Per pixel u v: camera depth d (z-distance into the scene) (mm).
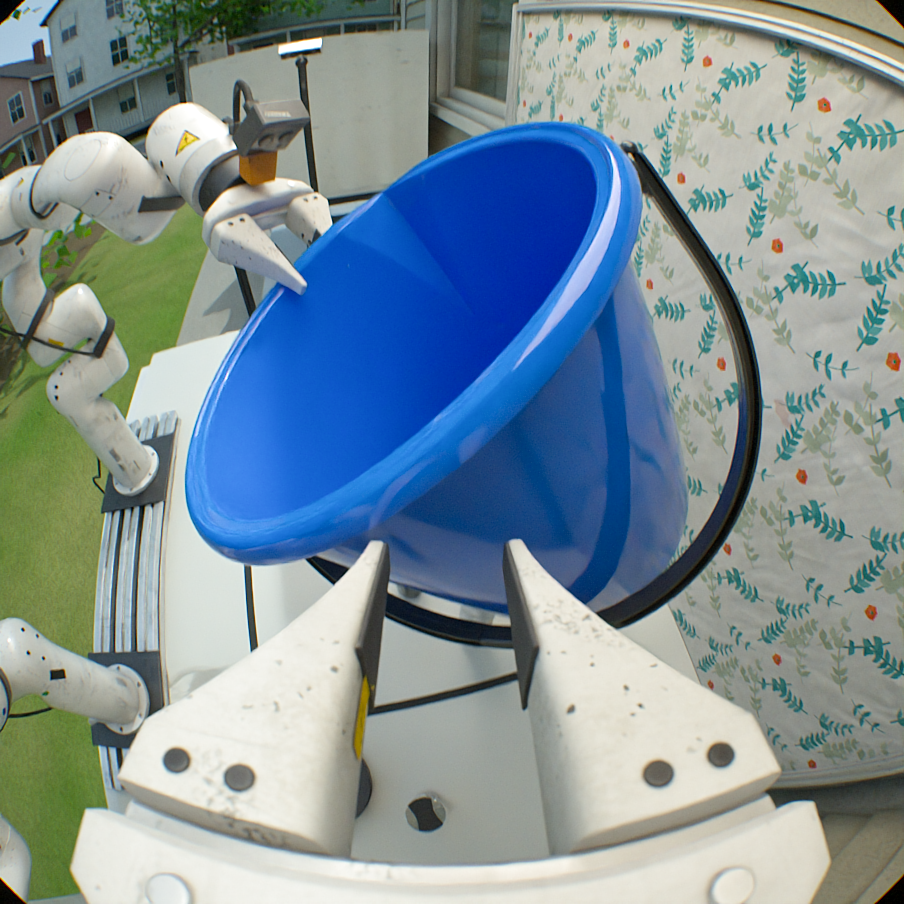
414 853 444
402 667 634
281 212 298
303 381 310
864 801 239
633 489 191
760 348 416
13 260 340
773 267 360
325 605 82
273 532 121
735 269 419
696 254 145
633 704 53
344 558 168
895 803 176
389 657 643
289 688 58
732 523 189
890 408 251
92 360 556
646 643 654
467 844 456
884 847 126
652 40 360
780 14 212
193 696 52
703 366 526
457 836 465
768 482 440
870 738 237
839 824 244
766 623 451
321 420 319
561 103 639
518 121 823
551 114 686
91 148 205
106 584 628
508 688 616
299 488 272
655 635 662
